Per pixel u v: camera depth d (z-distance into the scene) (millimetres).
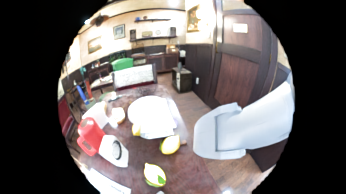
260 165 473
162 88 733
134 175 205
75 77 1548
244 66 705
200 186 180
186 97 1806
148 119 336
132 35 2053
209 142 128
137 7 1520
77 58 1471
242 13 387
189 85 1908
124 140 325
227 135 103
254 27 378
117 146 222
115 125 390
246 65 676
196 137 173
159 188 177
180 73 1708
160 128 292
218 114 129
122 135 345
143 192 155
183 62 3437
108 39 1949
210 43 1093
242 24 488
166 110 408
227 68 956
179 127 403
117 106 528
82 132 161
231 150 91
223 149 100
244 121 84
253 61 569
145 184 183
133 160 255
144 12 1862
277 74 342
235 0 318
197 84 1764
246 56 630
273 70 374
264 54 419
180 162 263
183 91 1943
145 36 2244
